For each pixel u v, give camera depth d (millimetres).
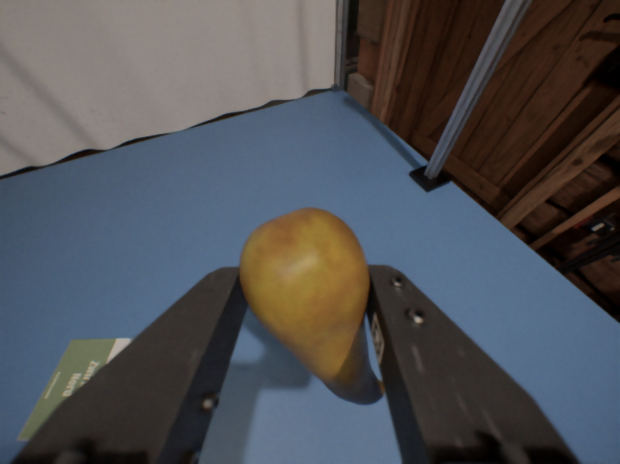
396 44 1286
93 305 353
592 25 791
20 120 490
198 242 413
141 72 504
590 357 291
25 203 485
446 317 84
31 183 521
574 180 879
